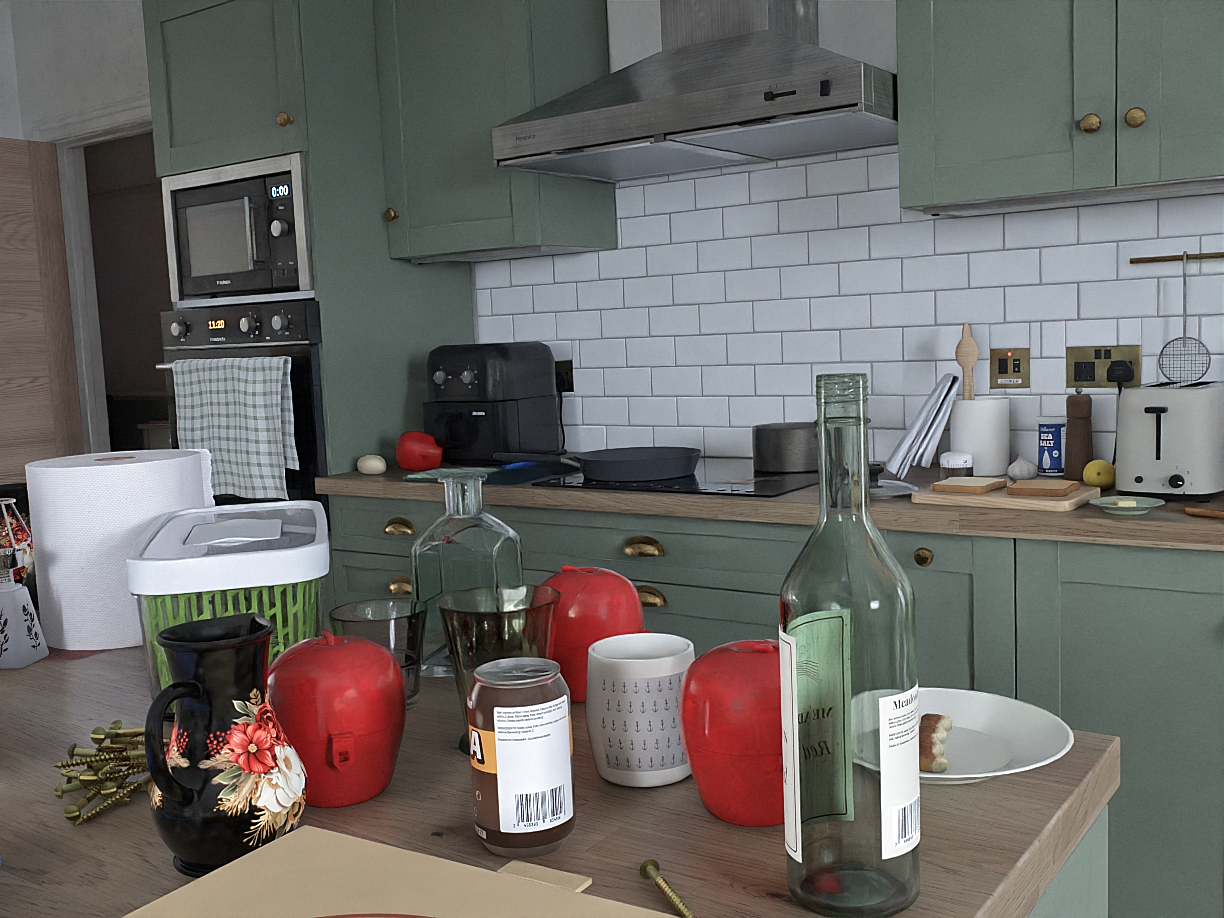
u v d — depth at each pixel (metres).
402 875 0.633
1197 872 1.906
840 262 2.765
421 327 3.244
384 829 0.807
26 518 1.655
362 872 0.638
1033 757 0.846
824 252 2.783
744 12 2.562
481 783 0.750
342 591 3.000
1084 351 2.477
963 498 2.067
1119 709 1.947
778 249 2.850
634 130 2.480
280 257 3.012
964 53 2.229
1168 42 2.030
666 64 2.598
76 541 1.314
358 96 3.038
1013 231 2.530
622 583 1.062
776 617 2.288
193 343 3.196
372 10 3.069
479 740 0.747
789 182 2.815
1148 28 2.038
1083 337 2.472
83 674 1.231
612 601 1.041
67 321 4.598
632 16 3.020
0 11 4.603
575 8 2.944
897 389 2.718
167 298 7.847
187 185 3.177
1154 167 2.058
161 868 0.761
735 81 2.352
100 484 1.309
